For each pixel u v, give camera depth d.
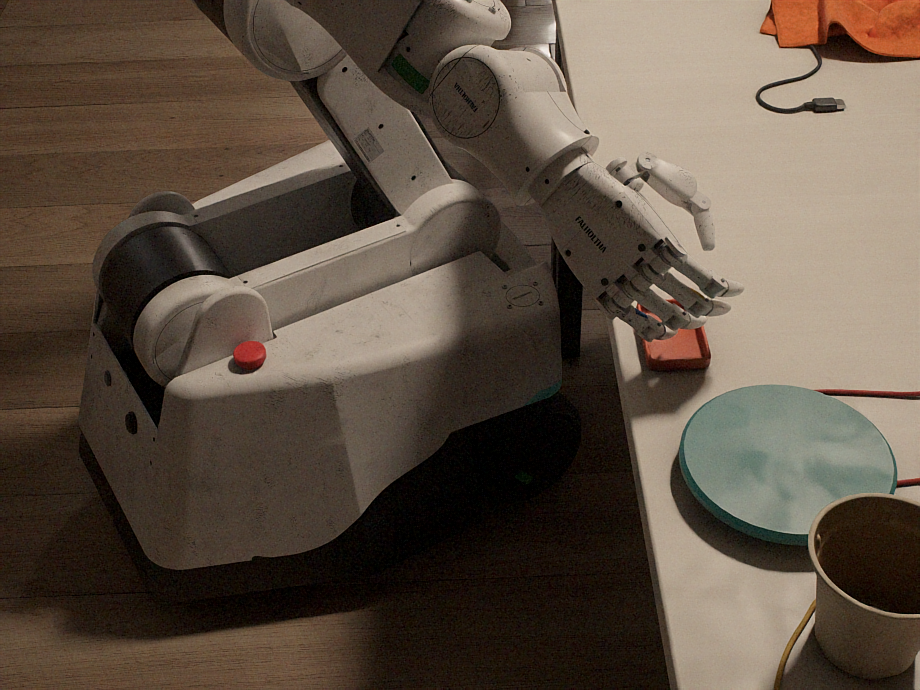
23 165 2.583
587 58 1.352
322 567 1.675
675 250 0.906
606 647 1.665
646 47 1.366
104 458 1.760
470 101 0.929
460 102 0.934
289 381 1.529
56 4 3.124
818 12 1.372
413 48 0.964
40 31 3.020
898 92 1.279
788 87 1.294
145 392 1.695
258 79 2.815
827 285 1.054
